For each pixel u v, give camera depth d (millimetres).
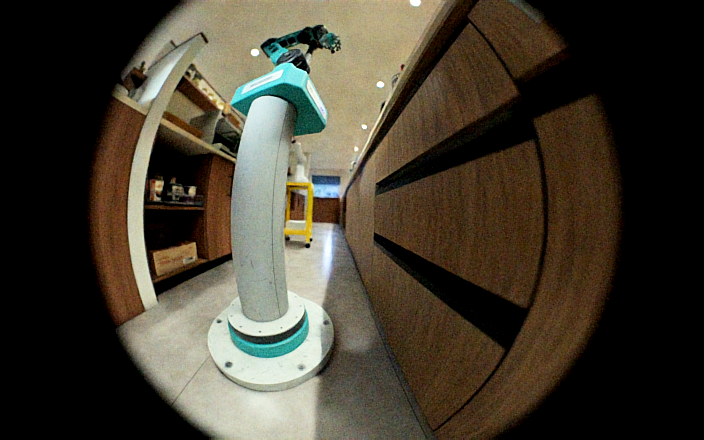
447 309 173
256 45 737
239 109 343
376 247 601
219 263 823
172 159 582
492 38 59
